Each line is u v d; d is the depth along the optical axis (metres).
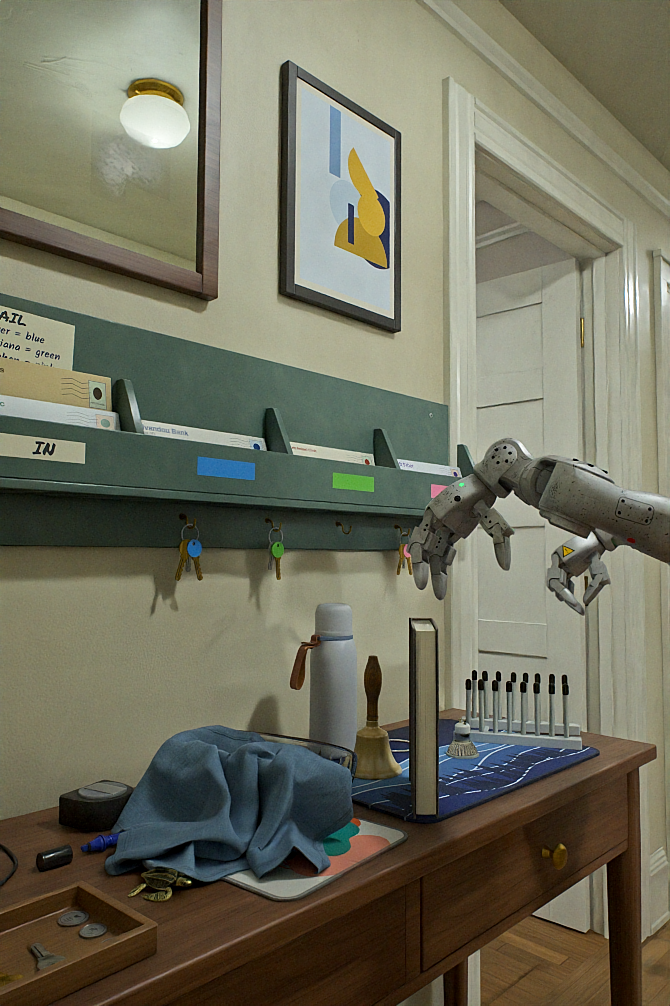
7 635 0.885
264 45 1.221
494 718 1.184
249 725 1.142
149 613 1.024
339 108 1.323
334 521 1.278
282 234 1.223
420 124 1.524
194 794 0.793
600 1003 1.814
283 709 1.193
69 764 0.933
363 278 1.353
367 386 1.354
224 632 1.115
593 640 2.204
